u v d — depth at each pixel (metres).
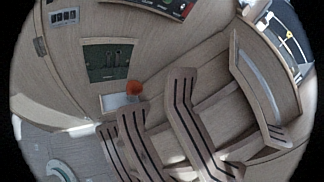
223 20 0.338
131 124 0.475
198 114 0.414
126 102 0.532
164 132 0.470
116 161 0.500
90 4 0.106
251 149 0.245
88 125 0.734
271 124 0.213
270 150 0.148
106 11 0.151
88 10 0.117
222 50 0.406
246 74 0.332
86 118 0.580
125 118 0.443
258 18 0.311
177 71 0.339
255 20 0.349
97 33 0.193
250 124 0.285
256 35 0.254
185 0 0.180
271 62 0.222
